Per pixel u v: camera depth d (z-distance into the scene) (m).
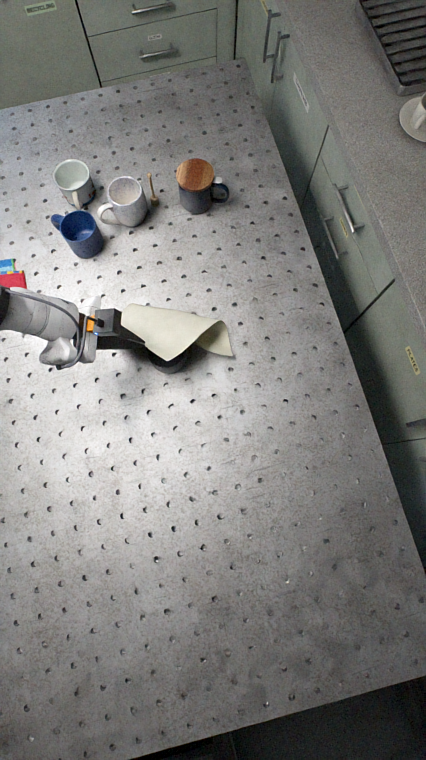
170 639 0.780
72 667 0.769
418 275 0.922
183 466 0.851
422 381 1.002
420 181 0.981
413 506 1.225
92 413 0.882
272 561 0.804
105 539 0.819
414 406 1.071
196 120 1.064
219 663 0.762
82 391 0.894
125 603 0.790
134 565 0.818
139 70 1.720
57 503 0.838
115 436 0.869
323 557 0.804
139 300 0.943
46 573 0.806
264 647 0.767
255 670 0.759
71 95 1.092
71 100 1.088
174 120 1.066
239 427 0.869
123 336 0.777
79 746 0.734
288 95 1.325
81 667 0.765
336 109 1.038
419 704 1.277
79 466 0.855
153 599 0.791
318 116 1.163
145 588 0.796
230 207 0.998
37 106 1.085
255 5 1.392
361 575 0.795
